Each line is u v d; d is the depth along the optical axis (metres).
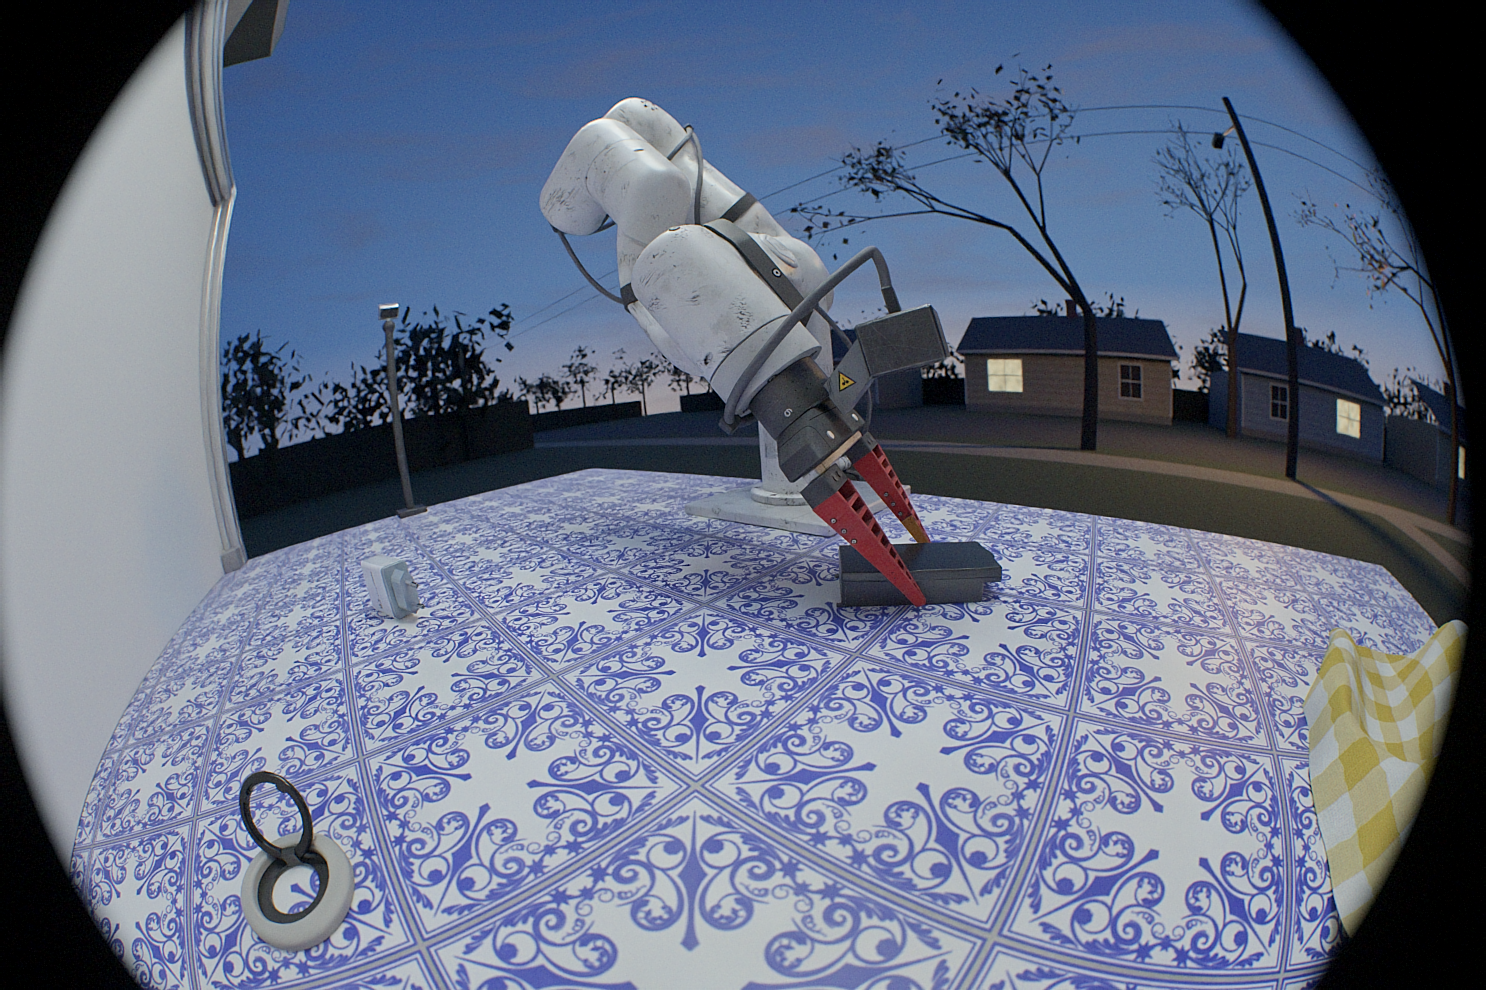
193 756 0.114
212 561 0.429
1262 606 0.174
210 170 0.228
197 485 0.402
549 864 0.120
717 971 0.084
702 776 0.163
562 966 0.083
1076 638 0.213
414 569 0.443
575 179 0.385
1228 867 0.053
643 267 0.278
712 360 0.284
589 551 0.460
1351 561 0.153
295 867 0.087
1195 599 0.214
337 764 0.150
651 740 0.186
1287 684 0.104
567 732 0.192
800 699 0.207
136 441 0.199
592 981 0.079
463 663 0.252
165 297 0.226
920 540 0.334
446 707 0.206
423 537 0.589
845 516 0.256
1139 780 0.110
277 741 0.153
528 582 0.385
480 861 0.117
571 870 0.119
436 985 0.066
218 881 0.057
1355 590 0.118
